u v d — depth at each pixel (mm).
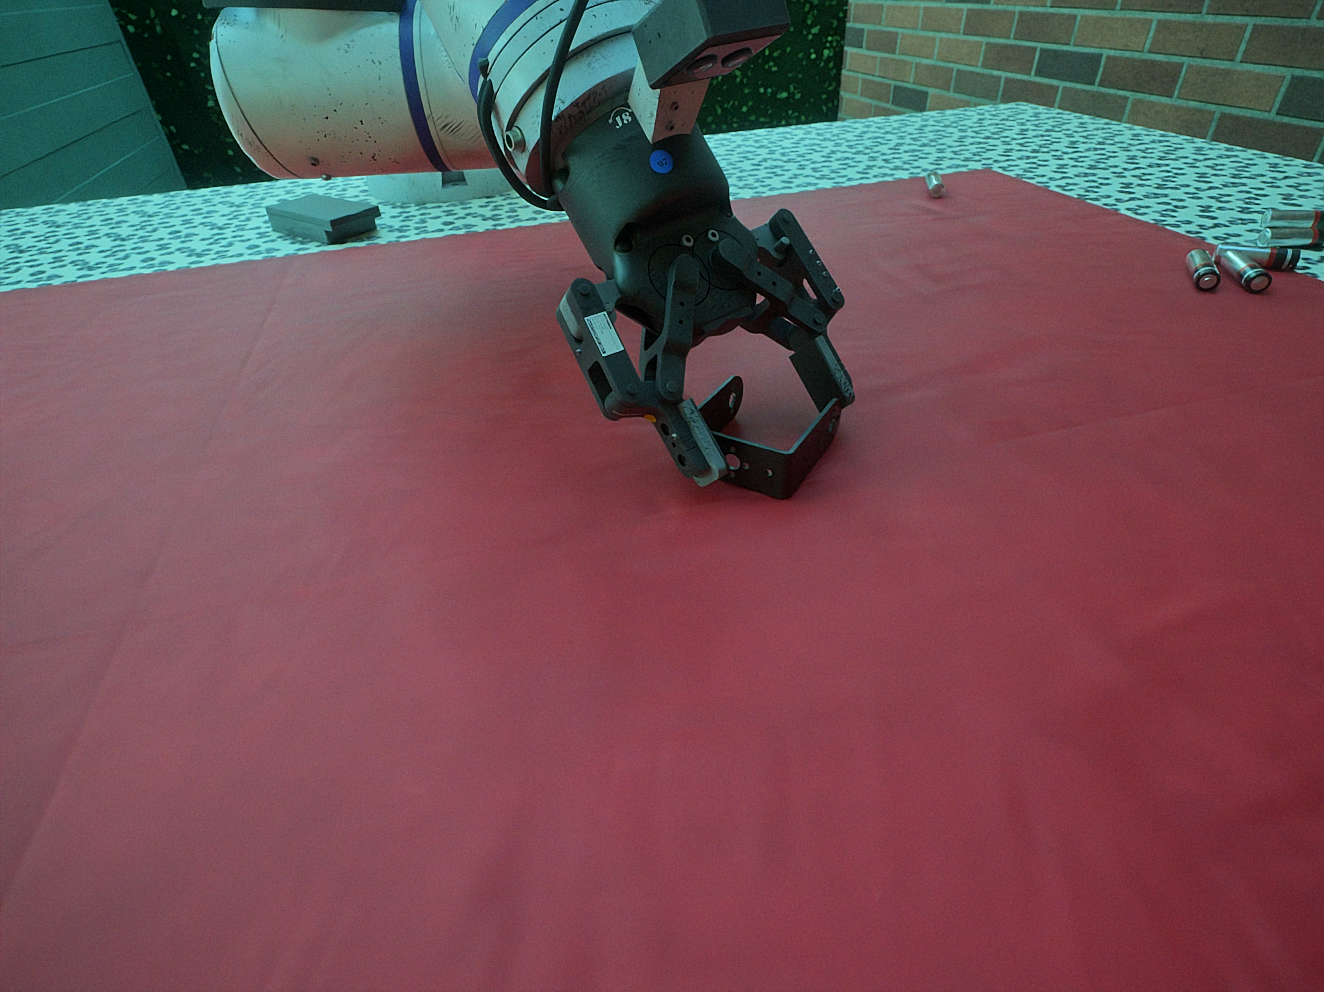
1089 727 224
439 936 184
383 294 561
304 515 332
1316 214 574
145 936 187
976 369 416
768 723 230
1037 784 209
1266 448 339
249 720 241
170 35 3253
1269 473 324
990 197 698
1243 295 483
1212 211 633
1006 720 227
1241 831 196
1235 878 186
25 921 192
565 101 301
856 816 204
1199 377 397
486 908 189
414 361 461
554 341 475
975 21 2029
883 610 268
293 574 300
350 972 178
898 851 196
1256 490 314
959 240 600
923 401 390
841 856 195
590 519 320
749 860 196
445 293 557
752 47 270
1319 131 1285
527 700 242
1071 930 178
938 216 657
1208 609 260
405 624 273
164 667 262
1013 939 177
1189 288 496
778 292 342
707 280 334
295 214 683
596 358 306
